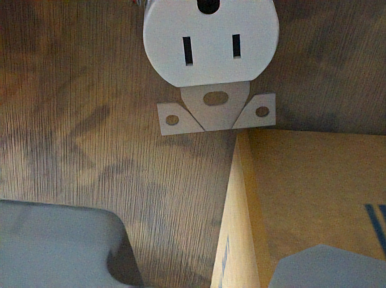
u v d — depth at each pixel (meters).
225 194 0.234
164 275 0.261
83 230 0.051
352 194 0.189
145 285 0.264
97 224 0.052
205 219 0.242
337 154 0.205
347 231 0.176
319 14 0.190
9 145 0.216
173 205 0.237
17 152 0.218
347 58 0.200
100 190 0.231
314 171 0.196
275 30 0.158
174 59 0.162
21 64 0.197
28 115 0.209
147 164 0.224
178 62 0.163
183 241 0.249
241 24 0.157
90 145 0.218
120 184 0.229
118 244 0.051
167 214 0.239
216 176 0.229
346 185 0.192
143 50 0.195
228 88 0.174
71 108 0.208
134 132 0.215
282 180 0.191
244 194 0.192
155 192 0.232
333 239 0.173
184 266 0.258
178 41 0.159
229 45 0.160
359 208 0.184
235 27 0.157
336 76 0.204
